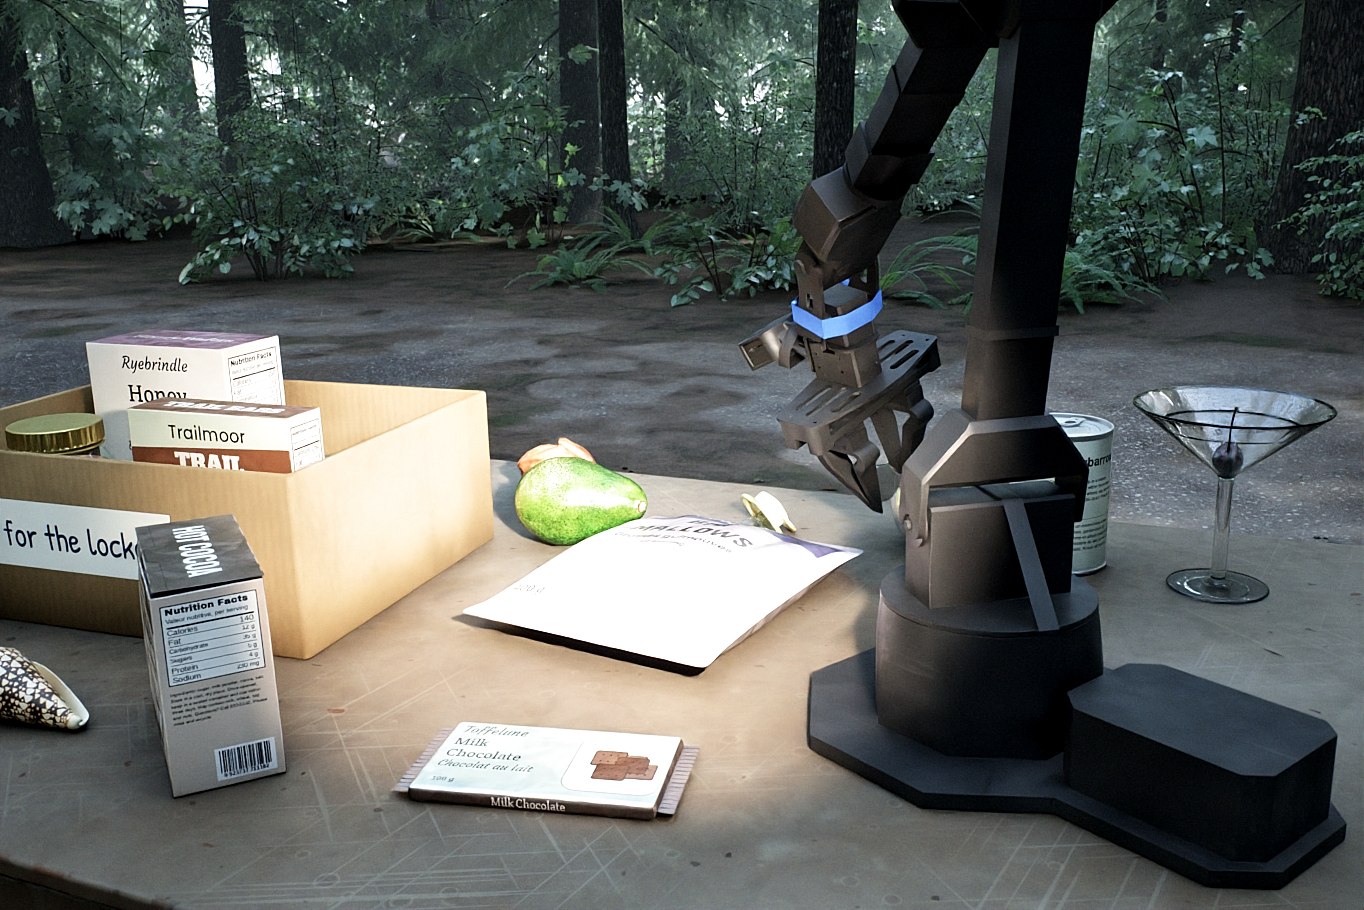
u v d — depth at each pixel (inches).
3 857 25.67
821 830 25.91
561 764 27.92
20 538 36.81
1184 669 32.87
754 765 28.49
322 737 30.26
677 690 32.22
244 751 28.13
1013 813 26.40
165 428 36.69
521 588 36.04
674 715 30.90
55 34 554.37
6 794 28.02
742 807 26.81
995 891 23.82
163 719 27.26
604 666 33.70
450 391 43.16
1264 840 23.74
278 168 403.06
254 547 34.14
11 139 540.37
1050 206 26.09
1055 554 28.97
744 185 569.65
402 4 601.44
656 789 26.83
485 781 27.30
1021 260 26.38
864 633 35.45
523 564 41.44
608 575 35.39
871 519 45.18
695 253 374.75
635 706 31.41
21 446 38.49
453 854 25.38
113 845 25.97
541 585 35.93
